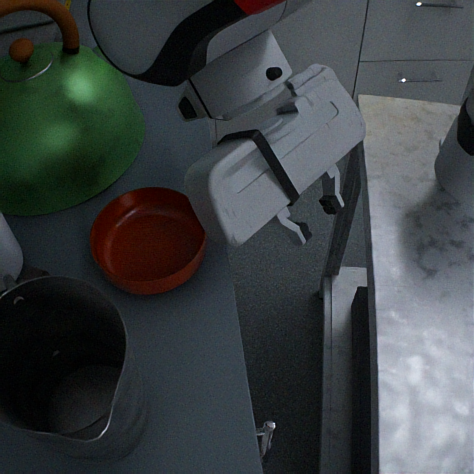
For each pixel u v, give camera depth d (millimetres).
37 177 551
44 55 561
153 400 459
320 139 489
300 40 1507
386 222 786
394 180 837
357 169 1091
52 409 448
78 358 460
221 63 410
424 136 902
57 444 333
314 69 496
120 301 520
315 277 1590
